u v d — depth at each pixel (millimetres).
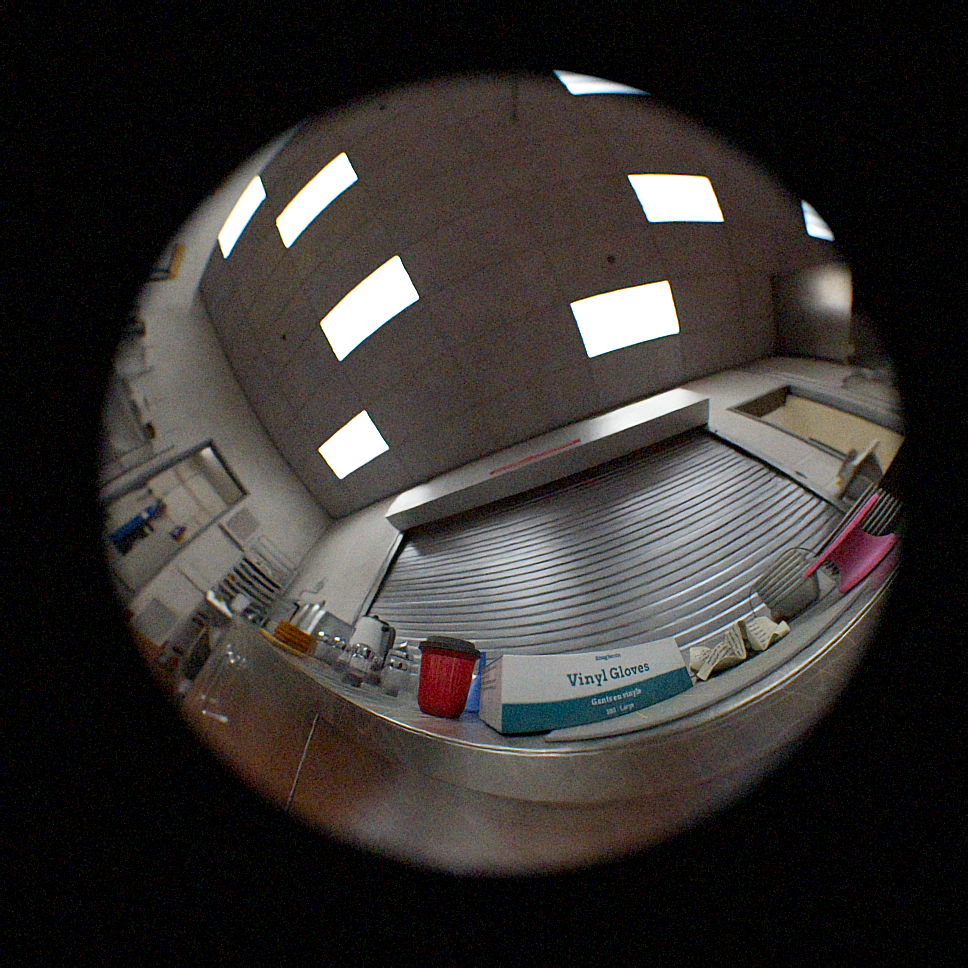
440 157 607
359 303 1396
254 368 1578
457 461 2336
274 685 119
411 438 2189
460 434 2163
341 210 793
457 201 918
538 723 88
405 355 1722
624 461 1192
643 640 408
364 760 58
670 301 1284
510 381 1863
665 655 136
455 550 1155
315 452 2307
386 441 2210
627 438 1060
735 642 109
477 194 883
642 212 830
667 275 1146
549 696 107
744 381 1184
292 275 1077
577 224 1018
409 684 506
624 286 1292
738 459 693
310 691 104
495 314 1535
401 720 88
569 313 1497
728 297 1089
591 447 1101
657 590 513
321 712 85
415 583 1024
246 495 1635
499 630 640
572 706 100
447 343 1676
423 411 2031
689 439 1018
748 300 1021
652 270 1155
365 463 2372
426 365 1778
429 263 1257
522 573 837
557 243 1145
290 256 942
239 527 1409
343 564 1591
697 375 1642
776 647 60
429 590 945
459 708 152
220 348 1254
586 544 817
